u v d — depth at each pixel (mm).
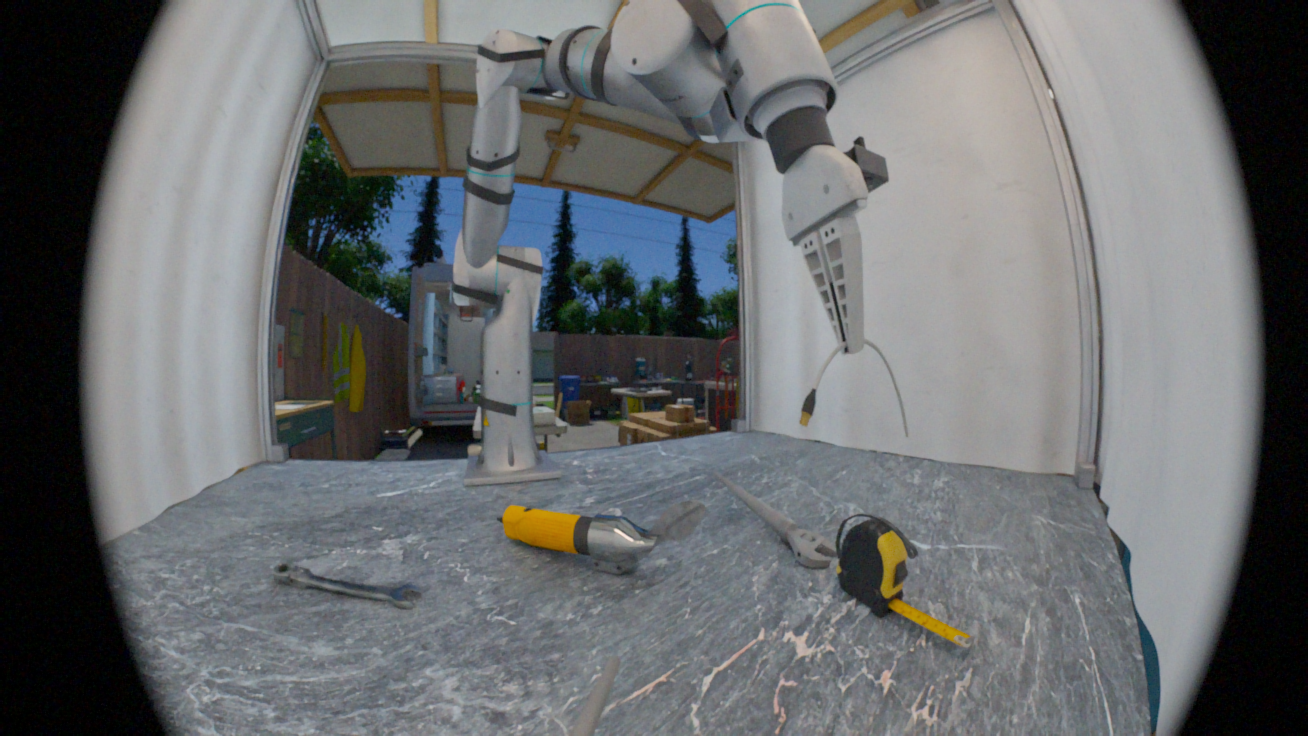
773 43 208
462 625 227
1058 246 376
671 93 314
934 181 627
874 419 821
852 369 877
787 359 1109
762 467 754
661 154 1775
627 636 250
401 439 3604
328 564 229
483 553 355
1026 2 209
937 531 353
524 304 688
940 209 624
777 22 204
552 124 1436
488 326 659
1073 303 355
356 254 14806
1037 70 293
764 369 1190
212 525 135
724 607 289
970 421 583
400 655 167
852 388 877
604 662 218
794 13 205
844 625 238
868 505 484
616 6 837
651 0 248
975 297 571
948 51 509
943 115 573
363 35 589
